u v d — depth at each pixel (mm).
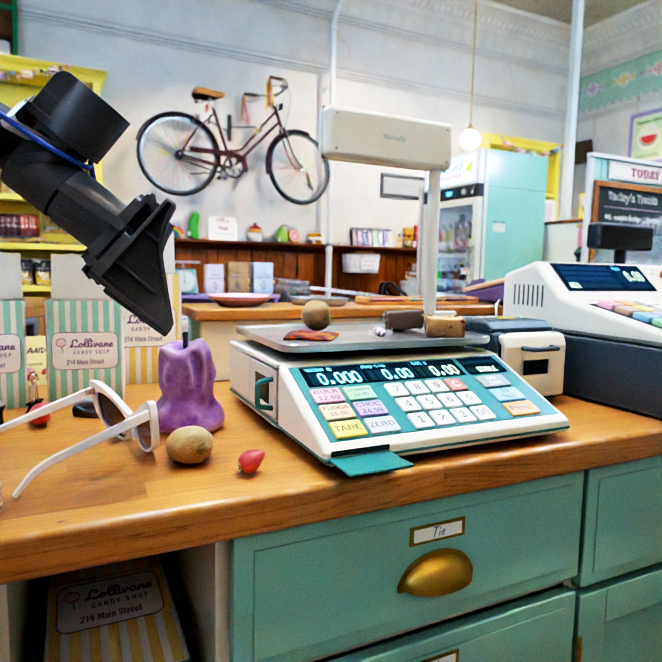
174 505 499
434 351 824
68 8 4493
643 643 854
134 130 4801
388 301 1230
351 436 594
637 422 814
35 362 973
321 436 589
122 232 533
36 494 516
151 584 688
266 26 5202
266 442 683
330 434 592
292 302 1177
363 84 5696
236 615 545
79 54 4561
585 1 5768
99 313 845
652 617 858
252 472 573
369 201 5867
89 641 581
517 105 6552
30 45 4406
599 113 6698
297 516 544
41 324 1888
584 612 775
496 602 724
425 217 4599
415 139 940
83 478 556
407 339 804
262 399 745
